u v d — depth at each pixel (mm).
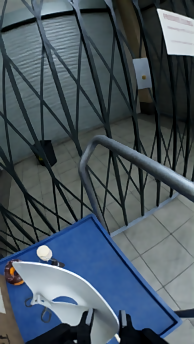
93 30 2197
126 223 1170
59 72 2427
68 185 1885
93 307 138
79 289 151
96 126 3285
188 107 892
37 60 2159
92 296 134
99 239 495
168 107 2868
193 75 1896
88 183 473
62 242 515
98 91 618
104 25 2198
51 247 504
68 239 521
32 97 2458
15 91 485
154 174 240
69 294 160
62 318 164
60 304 162
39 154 642
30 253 493
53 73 511
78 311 160
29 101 2470
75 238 519
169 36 575
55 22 1875
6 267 406
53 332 81
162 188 1457
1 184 2357
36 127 2760
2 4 1236
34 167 2528
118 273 380
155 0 437
